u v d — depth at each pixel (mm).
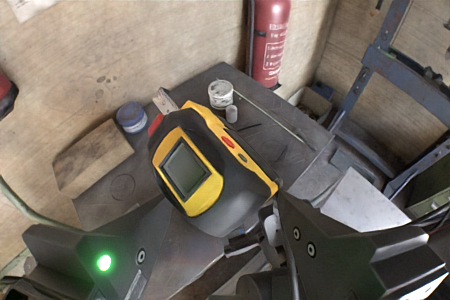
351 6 1045
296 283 121
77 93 432
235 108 542
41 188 483
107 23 379
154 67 568
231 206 87
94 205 427
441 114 659
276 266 230
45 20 267
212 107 600
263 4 544
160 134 106
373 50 809
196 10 528
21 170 397
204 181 90
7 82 237
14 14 208
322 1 963
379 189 1266
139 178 471
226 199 86
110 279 54
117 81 505
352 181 517
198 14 543
